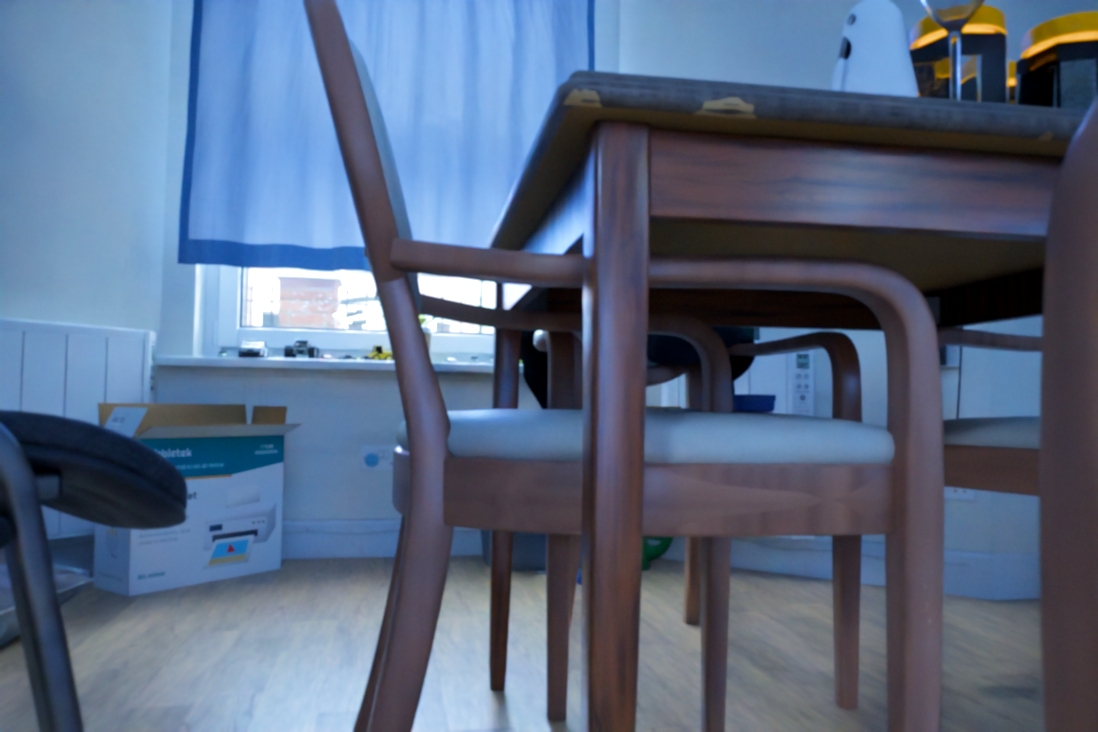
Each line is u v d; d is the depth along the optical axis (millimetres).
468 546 2686
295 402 2612
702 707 1240
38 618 417
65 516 2207
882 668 1573
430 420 787
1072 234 324
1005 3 2253
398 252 756
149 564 2105
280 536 2431
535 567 2457
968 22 789
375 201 741
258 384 2593
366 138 730
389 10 2645
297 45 2563
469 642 1705
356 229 2546
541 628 1821
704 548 1245
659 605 2048
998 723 1304
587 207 664
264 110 2552
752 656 1637
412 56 2649
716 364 1243
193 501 2207
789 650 1682
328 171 2590
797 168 675
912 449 754
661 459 743
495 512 753
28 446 443
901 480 762
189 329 2560
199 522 2220
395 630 769
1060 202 331
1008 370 2206
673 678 1497
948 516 2233
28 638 422
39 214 2254
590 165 656
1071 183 325
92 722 1254
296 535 2583
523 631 1794
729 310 1515
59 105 2302
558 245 852
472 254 742
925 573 750
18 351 2116
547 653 1296
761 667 1569
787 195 672
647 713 1324
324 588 2181
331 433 2630
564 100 612
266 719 1276
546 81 2731
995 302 1368
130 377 2362
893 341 778
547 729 1253
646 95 611
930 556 752
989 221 701
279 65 2539
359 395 2652
